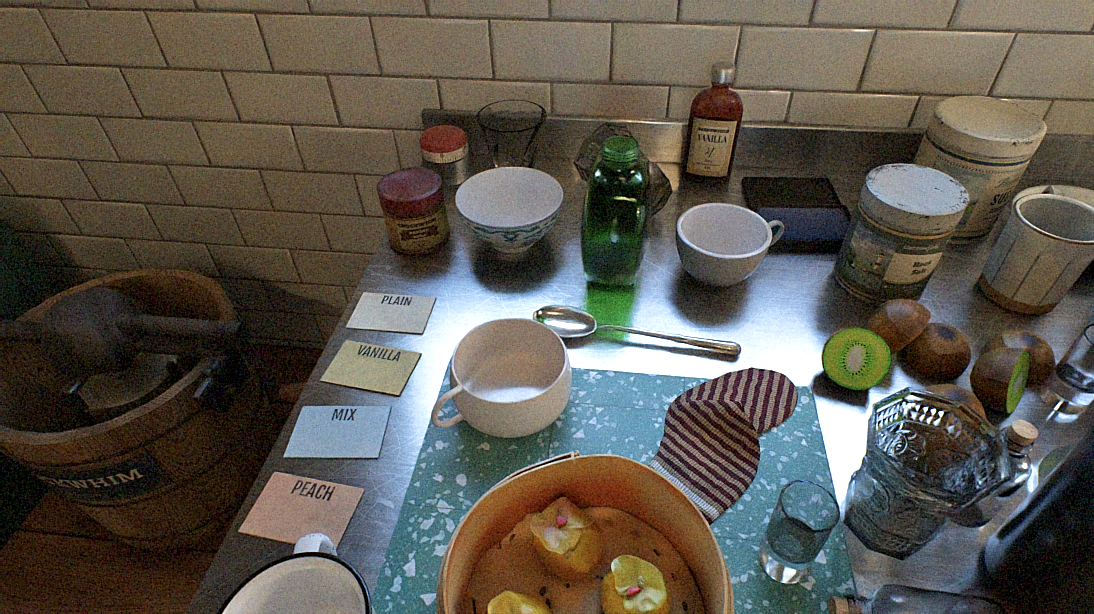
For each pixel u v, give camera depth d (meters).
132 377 0.852
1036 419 0.549
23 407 0.853
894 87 0.778
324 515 0.493
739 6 0.738
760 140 0.830
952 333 0.579
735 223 0.695
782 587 0.448
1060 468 0.389
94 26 0.852
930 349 0.576
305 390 0.588
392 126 0.900
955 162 0.675
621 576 0.402
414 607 0.442
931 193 0.601
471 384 0.575
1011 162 0.656
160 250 1.123
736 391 0.572
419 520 0.490
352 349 0.622
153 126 0.949
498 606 0.389
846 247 0.660
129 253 1.138
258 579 0.384
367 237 1.044
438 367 0.605
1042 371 0.563
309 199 1.006
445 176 0.823
